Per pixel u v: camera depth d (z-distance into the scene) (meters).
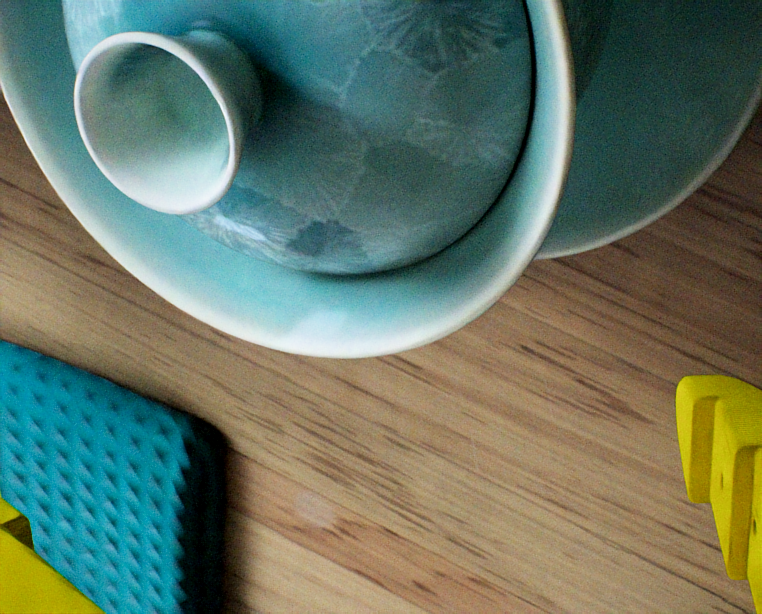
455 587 0.393
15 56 0.276
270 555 0.416
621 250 0.333
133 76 0.241
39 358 0.412
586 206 0.313
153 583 0.423
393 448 0.382
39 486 0.427
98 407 0.406
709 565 0.358
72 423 0.411
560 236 0.314
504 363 0.358
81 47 0.260
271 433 0.397
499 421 0.365
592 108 0.311
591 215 0.312
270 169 0.249
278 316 0.277
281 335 0.276
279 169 0.248
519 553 0.380
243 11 0.238
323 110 0.241
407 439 0.379
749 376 0.333
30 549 0.148
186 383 0.402
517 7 0.238
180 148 0.245
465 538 0.385
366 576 0.404
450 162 0.245
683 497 0.353
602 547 0.368
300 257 0.263
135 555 0.421
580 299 0.342
